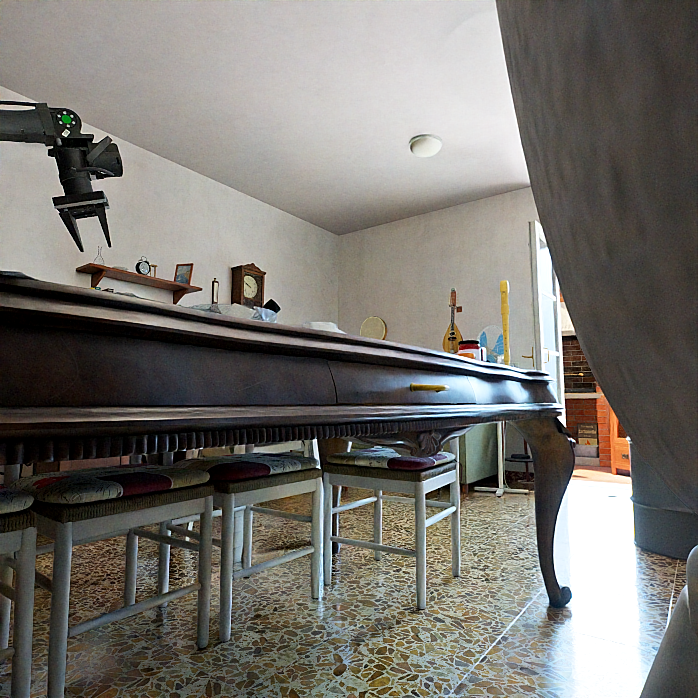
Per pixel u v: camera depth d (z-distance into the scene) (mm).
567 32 231
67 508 1072
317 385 655
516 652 1317
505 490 3662
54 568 1047
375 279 5419
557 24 240
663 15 165
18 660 972
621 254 213
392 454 1823
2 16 2453
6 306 379
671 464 238
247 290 4474
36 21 2492
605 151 212
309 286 5315
